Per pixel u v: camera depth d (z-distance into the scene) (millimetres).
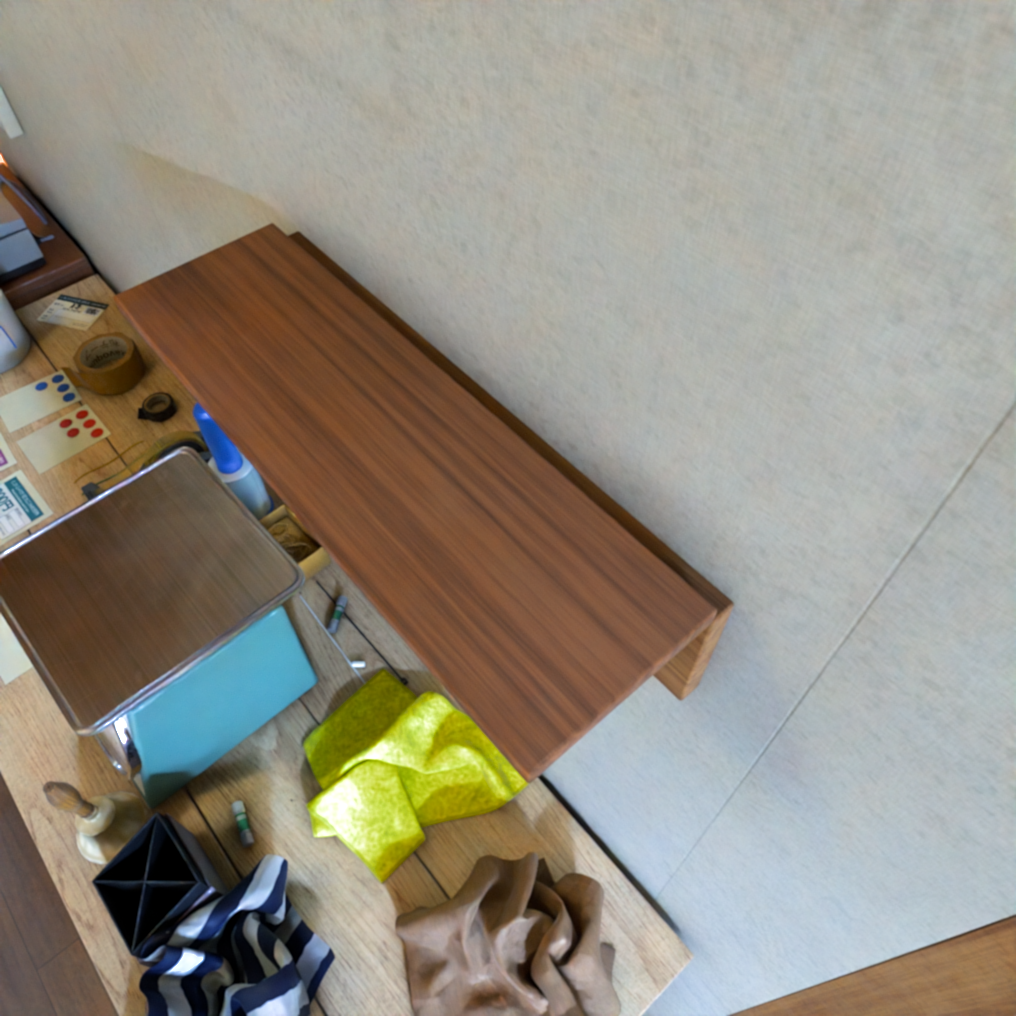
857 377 296
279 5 476
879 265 264
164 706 840
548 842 938
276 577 841
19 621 813
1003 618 304
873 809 449
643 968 861
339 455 486
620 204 343
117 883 845
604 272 377
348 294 574
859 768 437
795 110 257
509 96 361
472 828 948
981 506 284
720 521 413
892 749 404
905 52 222
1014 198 221
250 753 1003
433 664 406
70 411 1348
